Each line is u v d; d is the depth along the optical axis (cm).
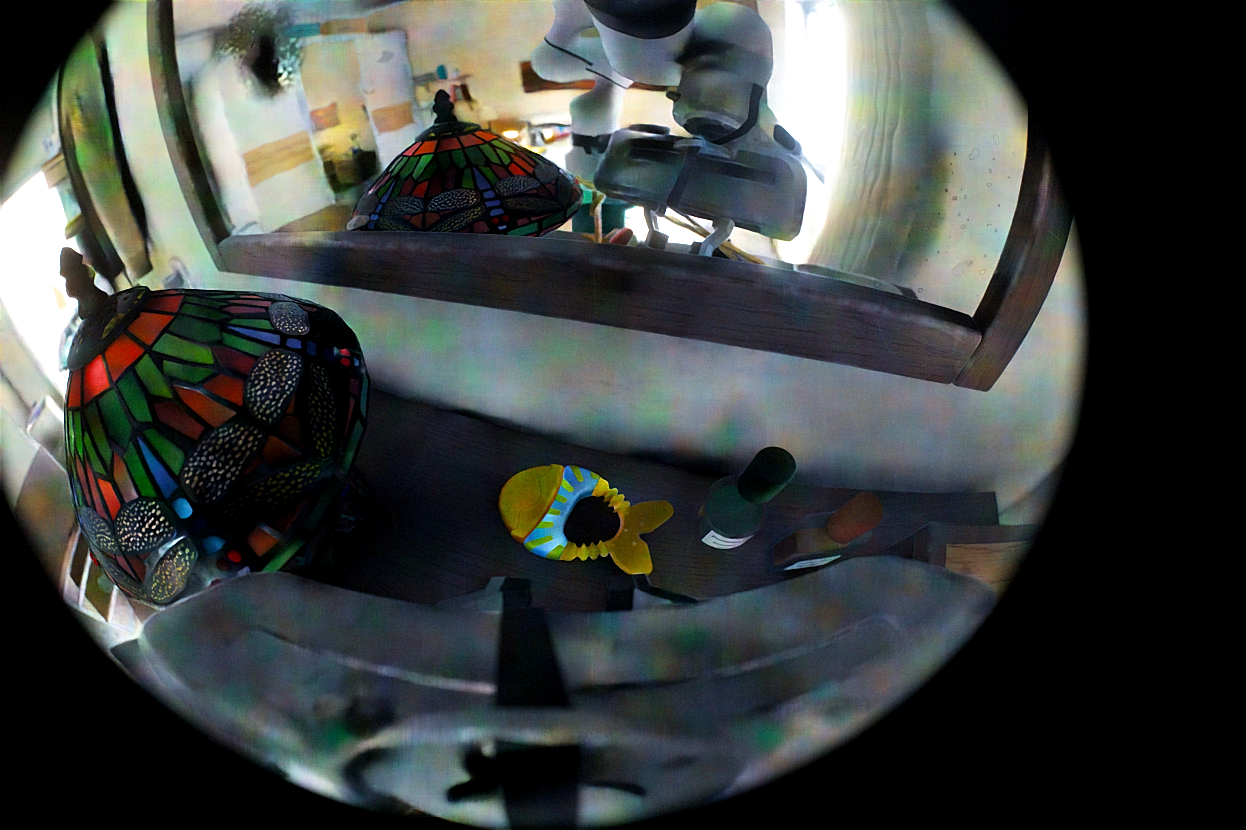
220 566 8.3
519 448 32.7
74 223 59.9
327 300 34.6
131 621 45.8
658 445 30.9
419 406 37.7
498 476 30.6
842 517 14.8
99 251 38.5
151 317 11.5
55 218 155.4
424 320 30.6
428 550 25.2
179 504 8.6
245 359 13.6
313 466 12.7
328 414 14.6
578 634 6.6
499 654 5.1
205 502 9.2
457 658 5.5
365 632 6.1
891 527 18.9
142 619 12.8
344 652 5.0
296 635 5.2
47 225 145.8
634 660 5.2
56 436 92.8
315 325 18.4
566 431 34.3
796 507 23.8
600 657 5.5
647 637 6.1
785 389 21.7
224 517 9.4
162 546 7.5
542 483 27.2
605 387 28.1
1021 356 10.0
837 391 20.0
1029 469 11.7
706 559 22.2
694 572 21.5
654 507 25.7
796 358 19.9
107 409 8.3
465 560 24.4
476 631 6.9
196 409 10.8
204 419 10.8
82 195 30.3
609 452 31.5
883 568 5.5
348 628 6.2
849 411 20.5
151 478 8.4
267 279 37.1
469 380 34.3
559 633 6.8
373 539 25.9
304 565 18.8
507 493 26.6
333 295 33.5
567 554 22.9
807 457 25.1
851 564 6.6
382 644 5.7
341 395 15.7
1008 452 13.4
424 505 28.6
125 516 7.1
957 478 18.6
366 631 6.2
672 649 5.4
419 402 41.5
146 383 9.8
